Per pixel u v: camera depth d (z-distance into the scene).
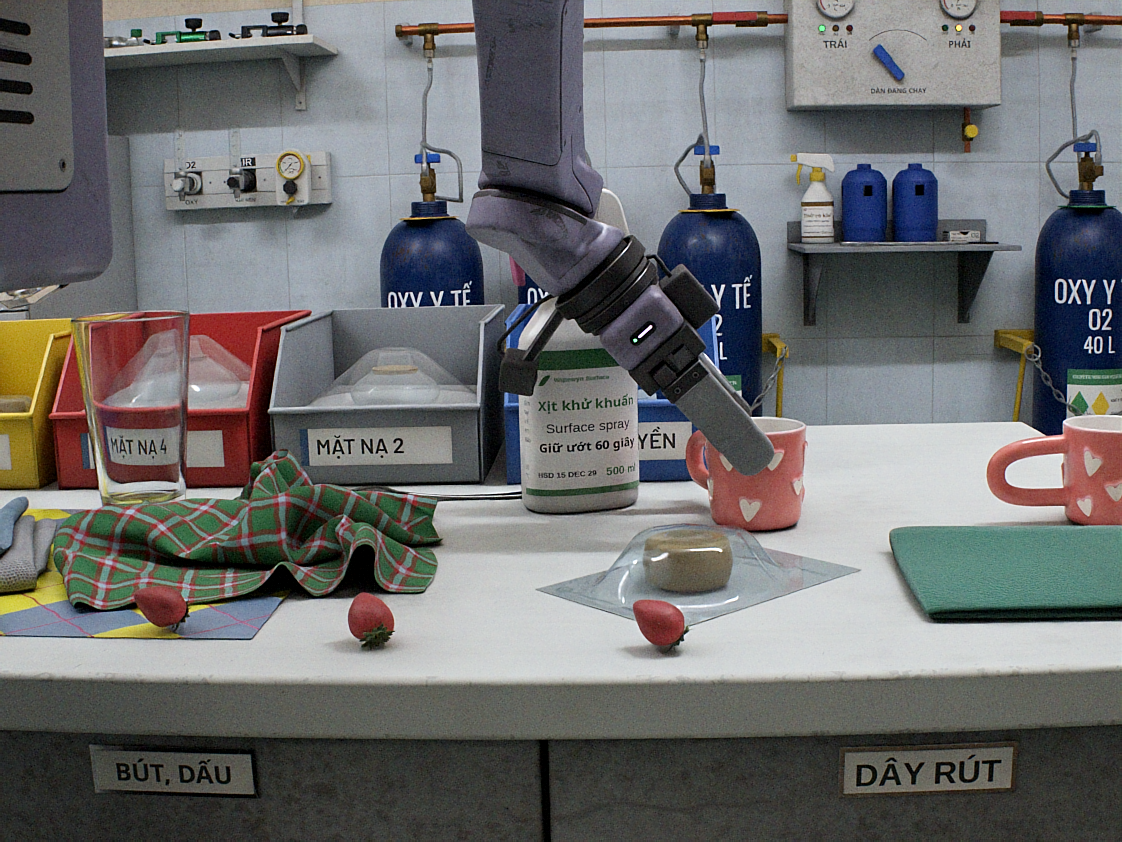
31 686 0.641
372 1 3.012
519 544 0.875
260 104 3.062
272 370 1.147
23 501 0.914
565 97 0.763
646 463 1.058
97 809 0.680
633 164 3.037
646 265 0.865
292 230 3.105
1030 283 3.026
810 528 0.893
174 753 0.670
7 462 1.088
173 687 0.636
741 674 0.622
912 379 3.077
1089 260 2.748
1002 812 0.652
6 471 1.090
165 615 0.691
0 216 0.336
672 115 3.014
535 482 0.954
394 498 0.933
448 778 0.665
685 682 0.621
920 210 2.893
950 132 2.983
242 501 0.893
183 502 0.884
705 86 2.999
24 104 0.343
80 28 0.374
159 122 3.082
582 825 0.665
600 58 3.003
